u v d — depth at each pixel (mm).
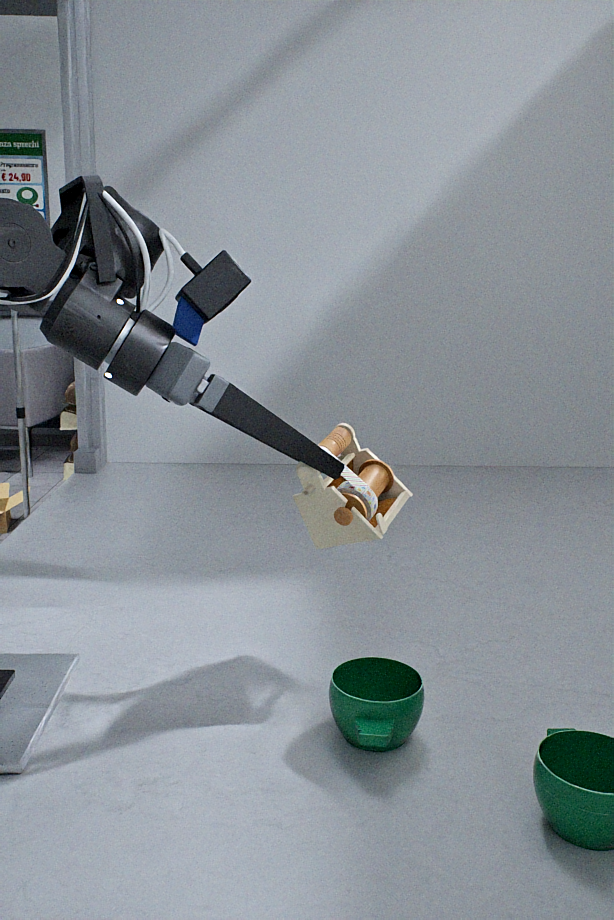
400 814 498
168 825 484
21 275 545
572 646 728
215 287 604
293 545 983
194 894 431
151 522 1063
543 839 478
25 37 4773
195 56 1245
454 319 1349
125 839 472
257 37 1241
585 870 454
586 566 930
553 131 1286
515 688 652
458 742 576
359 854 463
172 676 662
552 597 839
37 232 547
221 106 1262
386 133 1279
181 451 1386
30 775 530
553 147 1291
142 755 554
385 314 1344
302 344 1351
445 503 1175
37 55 4797
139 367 599
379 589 851
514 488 1265
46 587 841
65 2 1186
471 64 1259
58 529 1028
